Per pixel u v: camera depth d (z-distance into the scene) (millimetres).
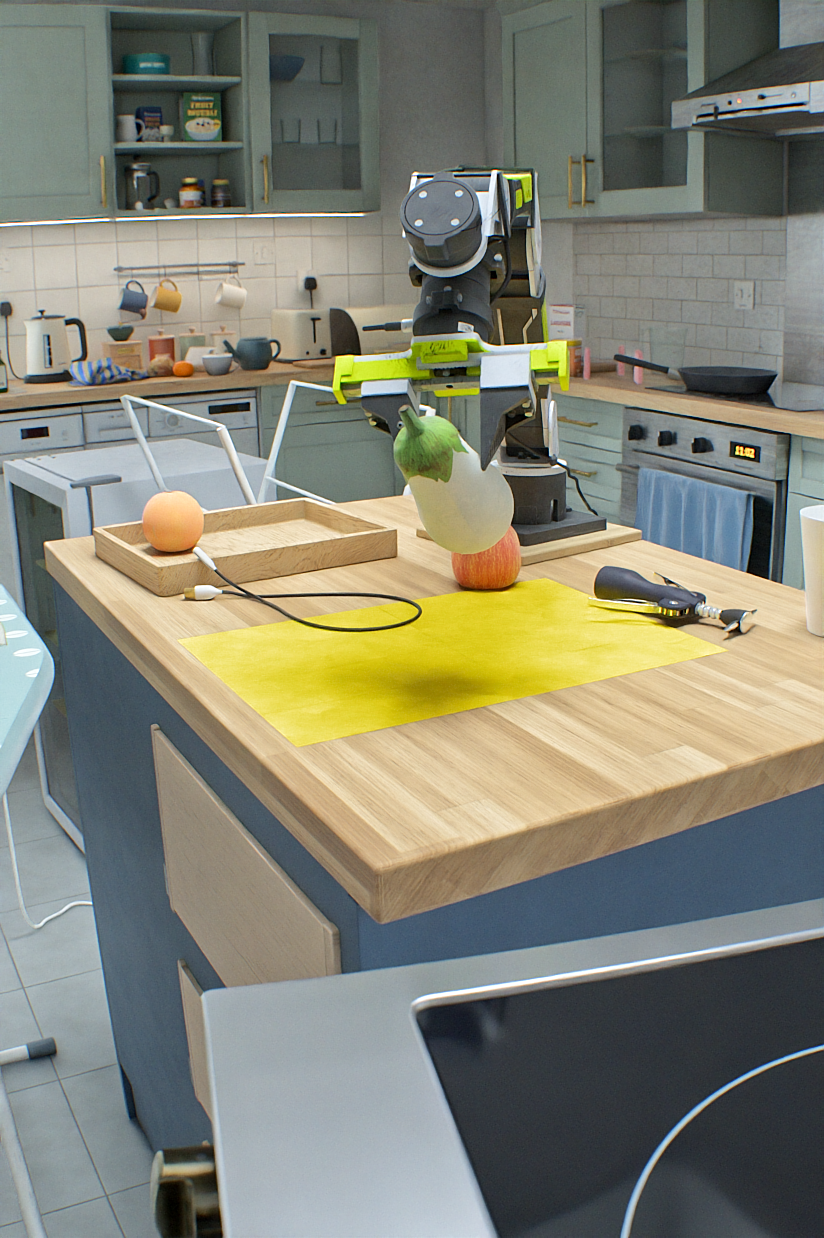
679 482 2940
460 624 1140
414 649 1069
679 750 841
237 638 1107
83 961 2175
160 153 3982
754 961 578
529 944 800
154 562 1252
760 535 2803
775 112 2724
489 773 810
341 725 897
